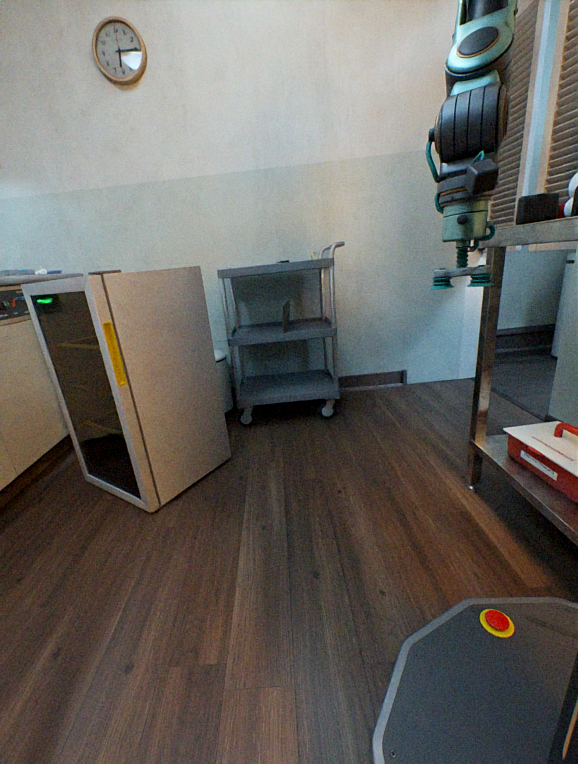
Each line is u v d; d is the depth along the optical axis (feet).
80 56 5.833
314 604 3.047
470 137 1.376
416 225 6.721
